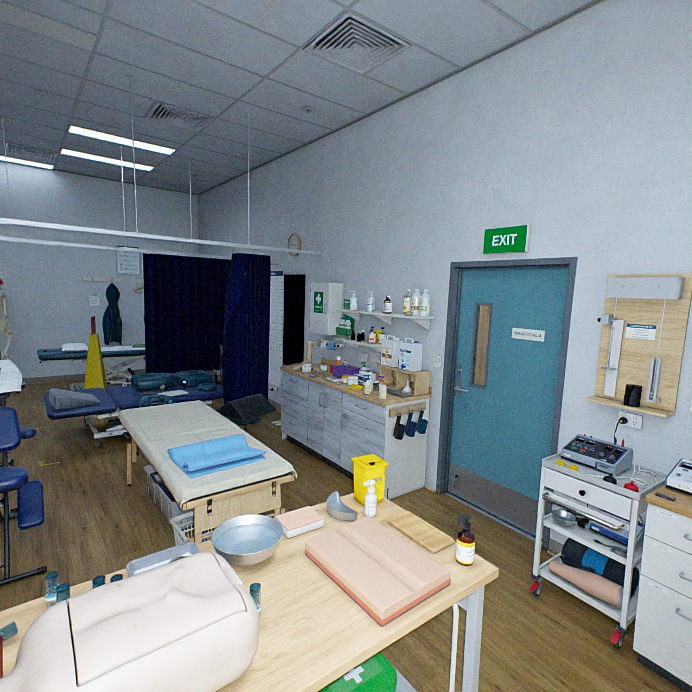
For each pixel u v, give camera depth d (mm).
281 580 1388
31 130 5530
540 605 2619
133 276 8295
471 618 1514
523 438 3356
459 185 3616
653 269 2555
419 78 3716
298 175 5662
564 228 2945
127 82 4048
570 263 2917
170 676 900
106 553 2962
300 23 3029
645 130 2564
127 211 8106
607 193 2730
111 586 1043
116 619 941
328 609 1273
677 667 2074
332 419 4283
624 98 2643
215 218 8117
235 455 2731
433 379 3948
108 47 3477
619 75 2661
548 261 3036
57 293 7632
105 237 7949
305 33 3140
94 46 3469
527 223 3152
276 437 5275
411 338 3922
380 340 4293
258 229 6692
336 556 1437
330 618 1240
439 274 3831
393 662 2179
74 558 2907
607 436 2796
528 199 3139
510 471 3462
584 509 2433
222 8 2915
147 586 1058
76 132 5467
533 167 3101
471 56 3364
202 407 3980
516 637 2372
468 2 2766
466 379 3757
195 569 1131
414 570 1382
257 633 1041
